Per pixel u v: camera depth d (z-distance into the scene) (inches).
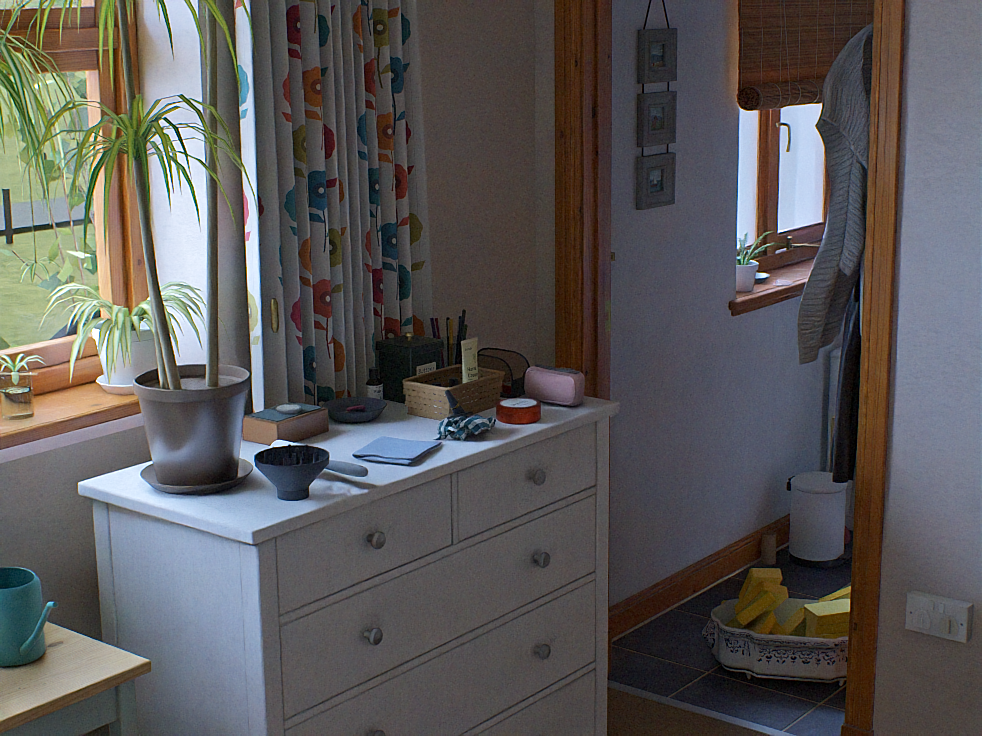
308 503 112.04
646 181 177.83
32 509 120.14
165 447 113.80
